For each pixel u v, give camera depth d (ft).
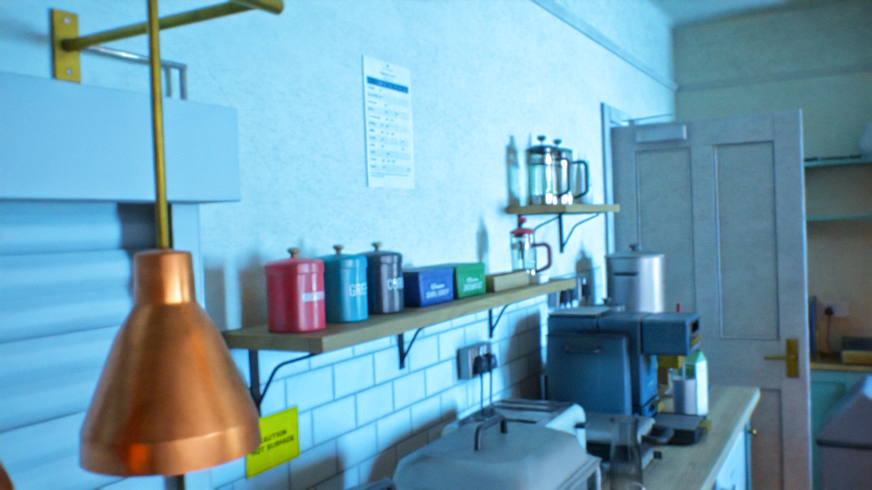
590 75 10.690
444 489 4.338
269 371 4.737
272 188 4.838
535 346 8.585
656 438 6.566
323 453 5.188
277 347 4.102
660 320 7.575
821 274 14.542
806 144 14.576
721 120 10.677
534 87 8.816
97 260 3.604
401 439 6.064
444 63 6.902
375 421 5.748
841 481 10.598
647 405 7.806
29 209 3.351
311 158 5.191
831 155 14.382
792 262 10.355
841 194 14.329
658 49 14.446
